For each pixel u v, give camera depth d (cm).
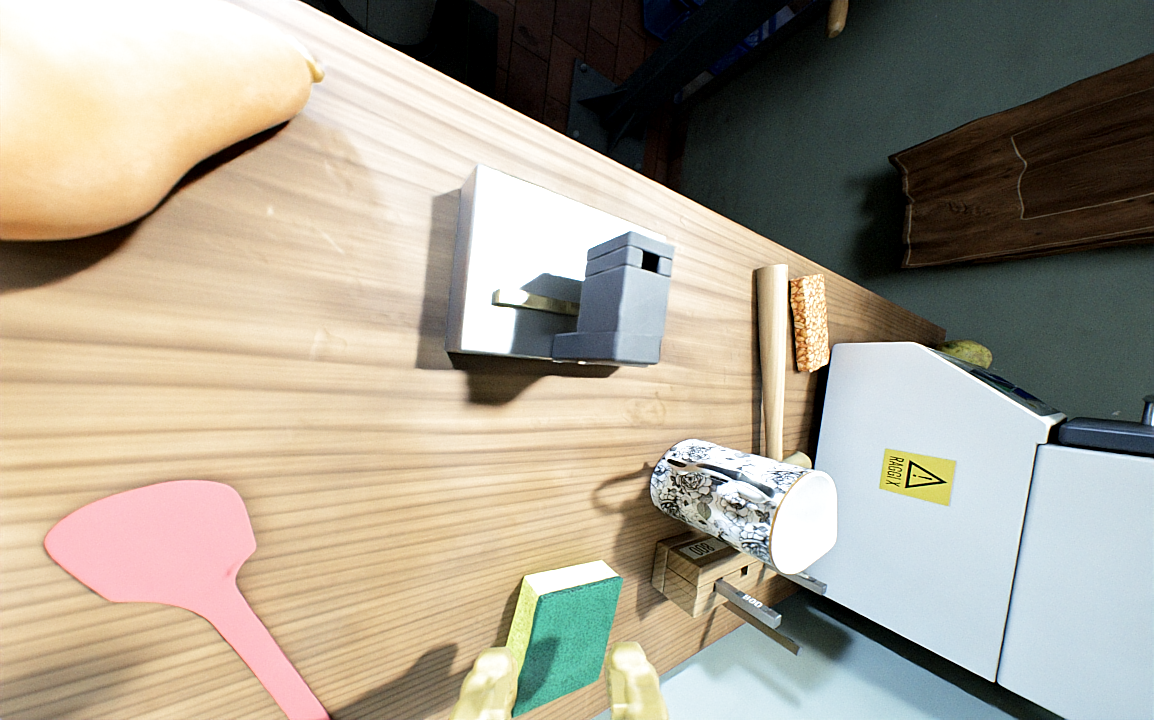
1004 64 67.4
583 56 114.5
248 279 12.3
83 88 6.9
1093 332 57.0
